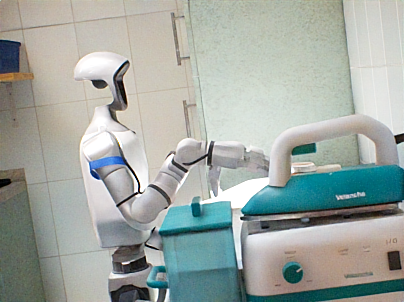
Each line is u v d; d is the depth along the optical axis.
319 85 2.621
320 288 1.155
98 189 1.995
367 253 1.149
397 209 1.219
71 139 3.231
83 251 3.293
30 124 3.220
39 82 3.199
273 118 2.632
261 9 2.585
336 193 1.210
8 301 2.821
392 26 1.884
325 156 2.652
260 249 1.153
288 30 2.595
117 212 2.006
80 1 3.160
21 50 3.181
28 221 3.209
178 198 3.272
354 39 2.462
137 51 3.190
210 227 1.154
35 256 3.246
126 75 3.202
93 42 3.182
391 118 2.040
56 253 3.292
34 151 3.235
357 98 2.554
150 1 3.166
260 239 1.162
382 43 2.031
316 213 1.214
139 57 3.194
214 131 2.634
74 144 3.234
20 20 3.165
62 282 3.309
